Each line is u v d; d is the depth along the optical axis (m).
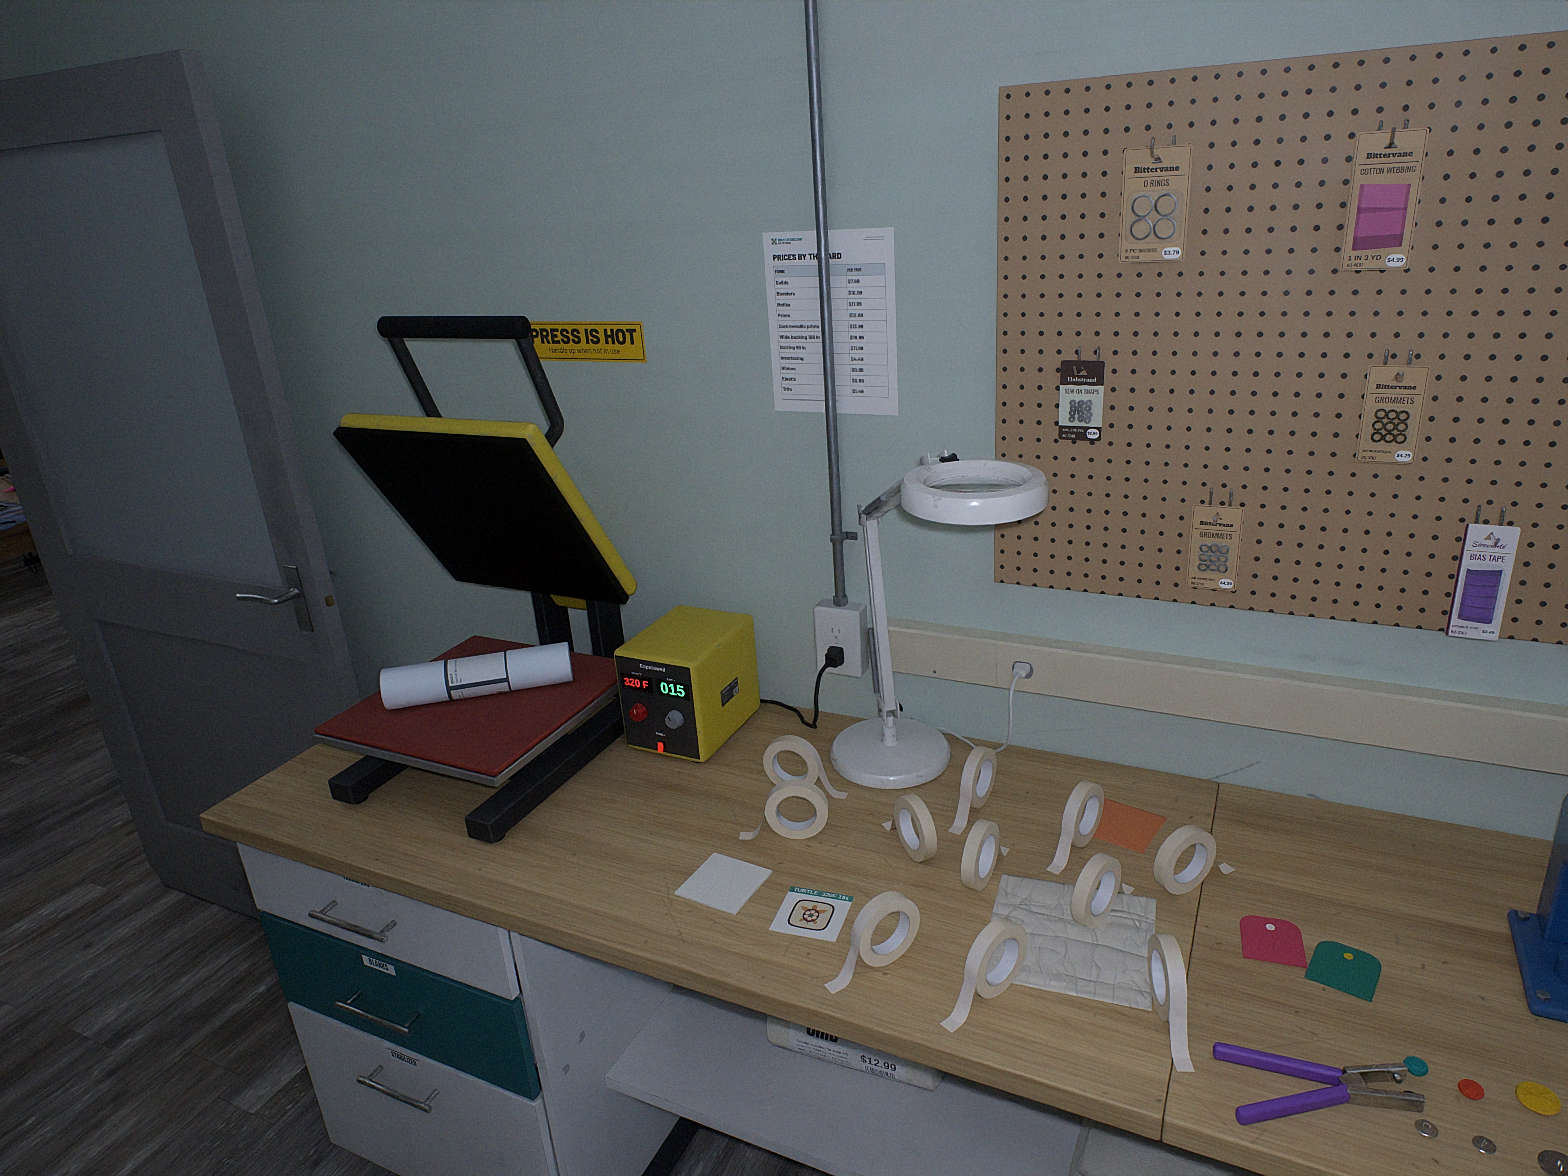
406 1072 1.723
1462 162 1.156
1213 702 1.501
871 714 1.824
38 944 2.713
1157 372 1.379
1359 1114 1.025
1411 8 1.151
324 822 1.628
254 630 2.271
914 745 1.680
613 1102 1.752
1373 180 1.162
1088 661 1.564
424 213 1.857
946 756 1.655
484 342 1.904
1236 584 1.434
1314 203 1.232
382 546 2.232
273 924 1.739
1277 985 1.188
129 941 2.701
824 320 1.567
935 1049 1.138
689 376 1.737
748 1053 1.741
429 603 2.232
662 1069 1.722
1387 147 1.178
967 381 1.529
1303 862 1.387
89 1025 2.428
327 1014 1.771
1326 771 1.504
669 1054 1.750
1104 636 1.579
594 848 1.518
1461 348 1.220
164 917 2.784
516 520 1.629
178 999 2.489
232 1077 2.254
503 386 1.922
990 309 1.475
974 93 1.381
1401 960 1.211
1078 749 1.669
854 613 1.716
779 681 1.888
